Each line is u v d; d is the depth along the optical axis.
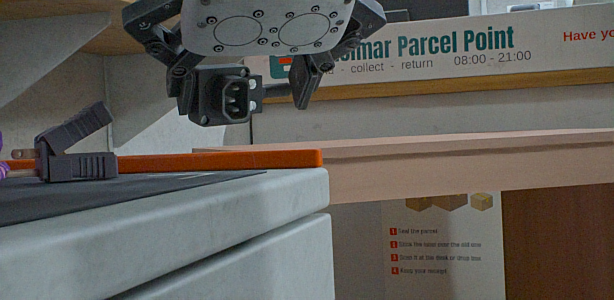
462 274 1.821
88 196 0.385
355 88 1.846
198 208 0.371
